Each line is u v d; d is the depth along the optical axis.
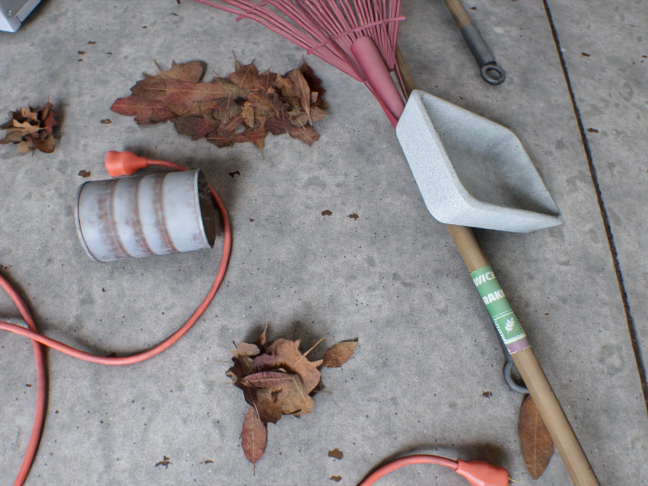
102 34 0.699
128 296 0.492
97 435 0.421
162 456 0.417
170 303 0.491
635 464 0.440
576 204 0.598
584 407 0.466
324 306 0.502
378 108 0.658
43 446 0.412
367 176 0.595
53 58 0.666
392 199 0.580
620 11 0.839
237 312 0.492
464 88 0.693
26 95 0.626
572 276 0.543
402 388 0.464
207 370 0.459
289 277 0.517
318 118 0.619
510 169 0.585
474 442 0.442
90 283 0.496
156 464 0.413
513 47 0.753
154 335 0.473
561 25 0.798
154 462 0.414
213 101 0.638
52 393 0.436
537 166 0.625
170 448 0.421
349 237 0.548
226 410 0.442
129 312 0.483
